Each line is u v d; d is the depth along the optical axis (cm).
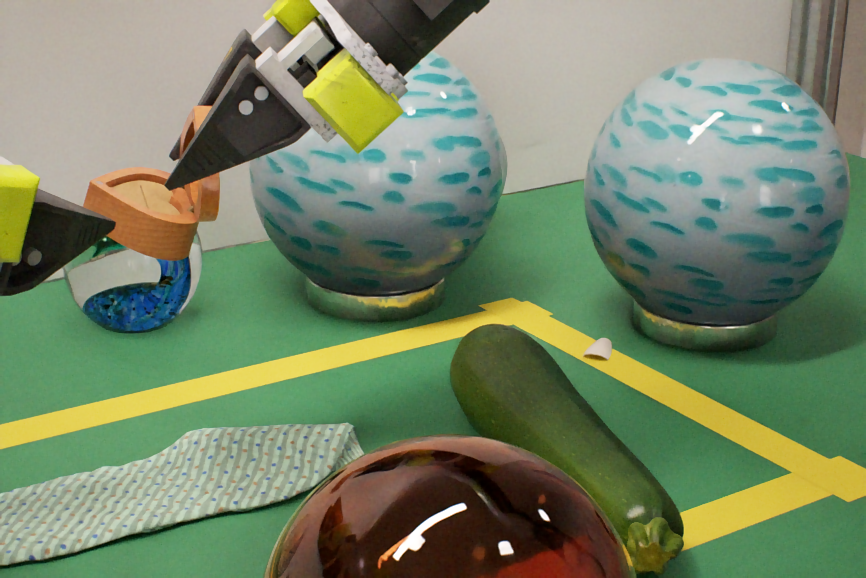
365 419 79.7
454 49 109.5
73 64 93.8
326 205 86.6
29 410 79.8
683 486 73.6
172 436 77.4
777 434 79.0
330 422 79.3
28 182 49.0
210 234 102.8
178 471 72.7
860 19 237.5
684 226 83.3
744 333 88.8
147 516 68.7
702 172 82.7
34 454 75.2
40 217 52.9
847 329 92.6
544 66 114.5
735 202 82.5
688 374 85.9
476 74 111.2
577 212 112.5
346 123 56.9
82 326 90.4
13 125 92.8
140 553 66.8
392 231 86.9
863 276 101.2
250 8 99.4
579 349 88.8
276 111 60.1
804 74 127.6
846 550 68.4
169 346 88.0
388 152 85.7
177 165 61.4
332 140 86.0
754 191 82.5
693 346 88.9
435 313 93.5
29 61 92.1
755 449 77.4
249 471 72.1
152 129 98.1
